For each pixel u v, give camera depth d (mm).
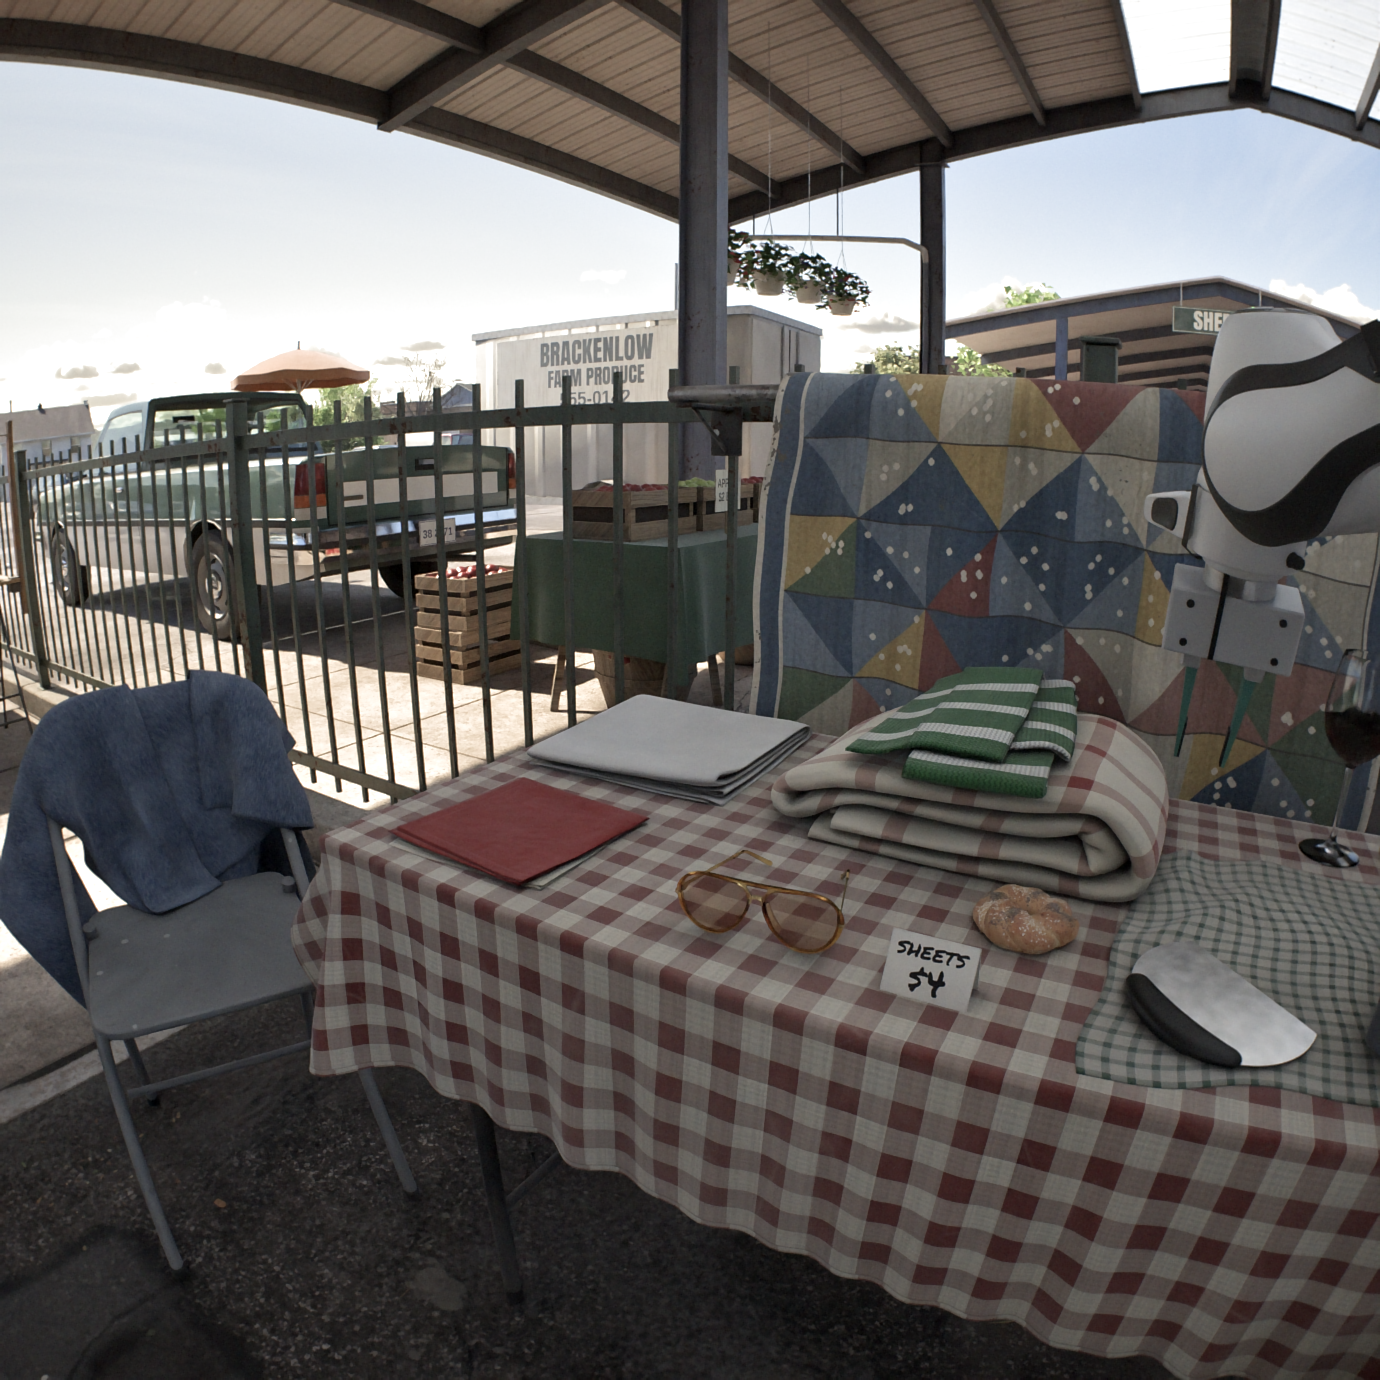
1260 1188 450
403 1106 1470
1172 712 1038
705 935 725
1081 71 6716
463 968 804
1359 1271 411
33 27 3310
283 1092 1469
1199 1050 525
